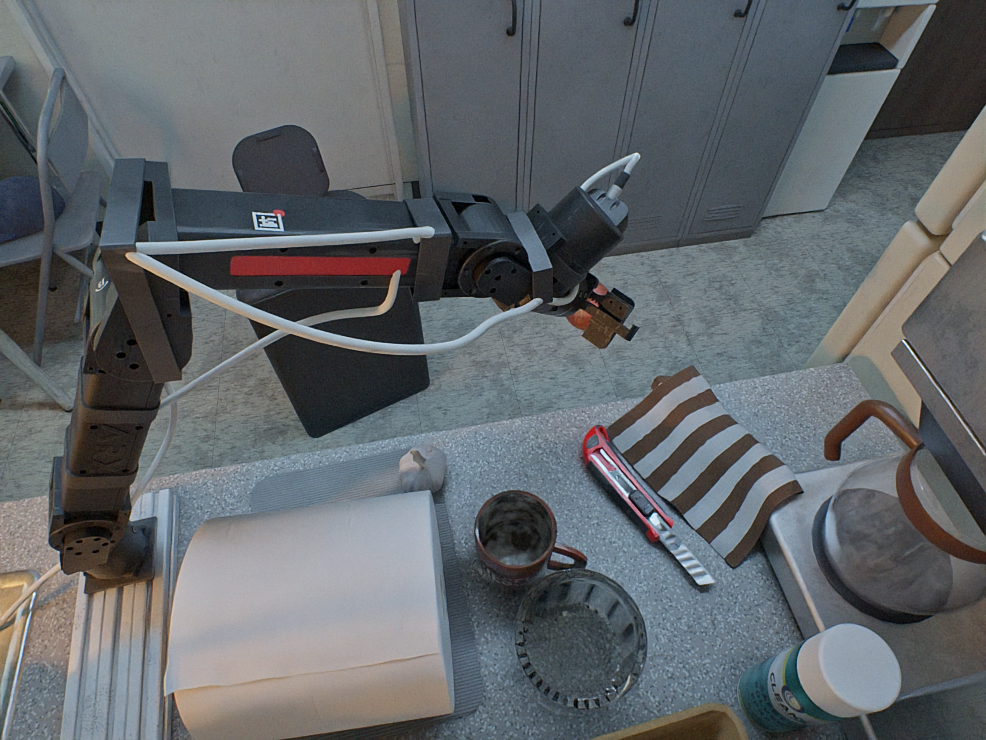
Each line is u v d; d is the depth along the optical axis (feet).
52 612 2.053
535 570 1.913
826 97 6.347
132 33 5.789
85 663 1.885
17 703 1.884
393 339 5.300
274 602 1.500
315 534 1.636
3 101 5.517
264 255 1.255
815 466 2.399
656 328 6.648
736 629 2.037
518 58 5.049
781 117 6.060
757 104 5.878
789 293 6.966
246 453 5.725
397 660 1.487
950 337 1.271
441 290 1.539
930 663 1.820
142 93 6.271
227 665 1.449
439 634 1.498
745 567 2.162
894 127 8.663
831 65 6.049
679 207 6.813
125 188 1.144
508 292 1.606
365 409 5.873
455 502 2.307
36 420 5.921
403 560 1.566
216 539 1.639
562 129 5.696
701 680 1.945
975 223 2.149
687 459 2.356
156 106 6.412
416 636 1.490
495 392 6.146
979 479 1.249
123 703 1.805
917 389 1.383
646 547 2.206
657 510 2.228
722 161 6.385
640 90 5.519
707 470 2.338
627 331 1.954
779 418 2.530
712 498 2.297
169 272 1.058
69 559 1.746
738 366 6.349
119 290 1.099
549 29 4.899
